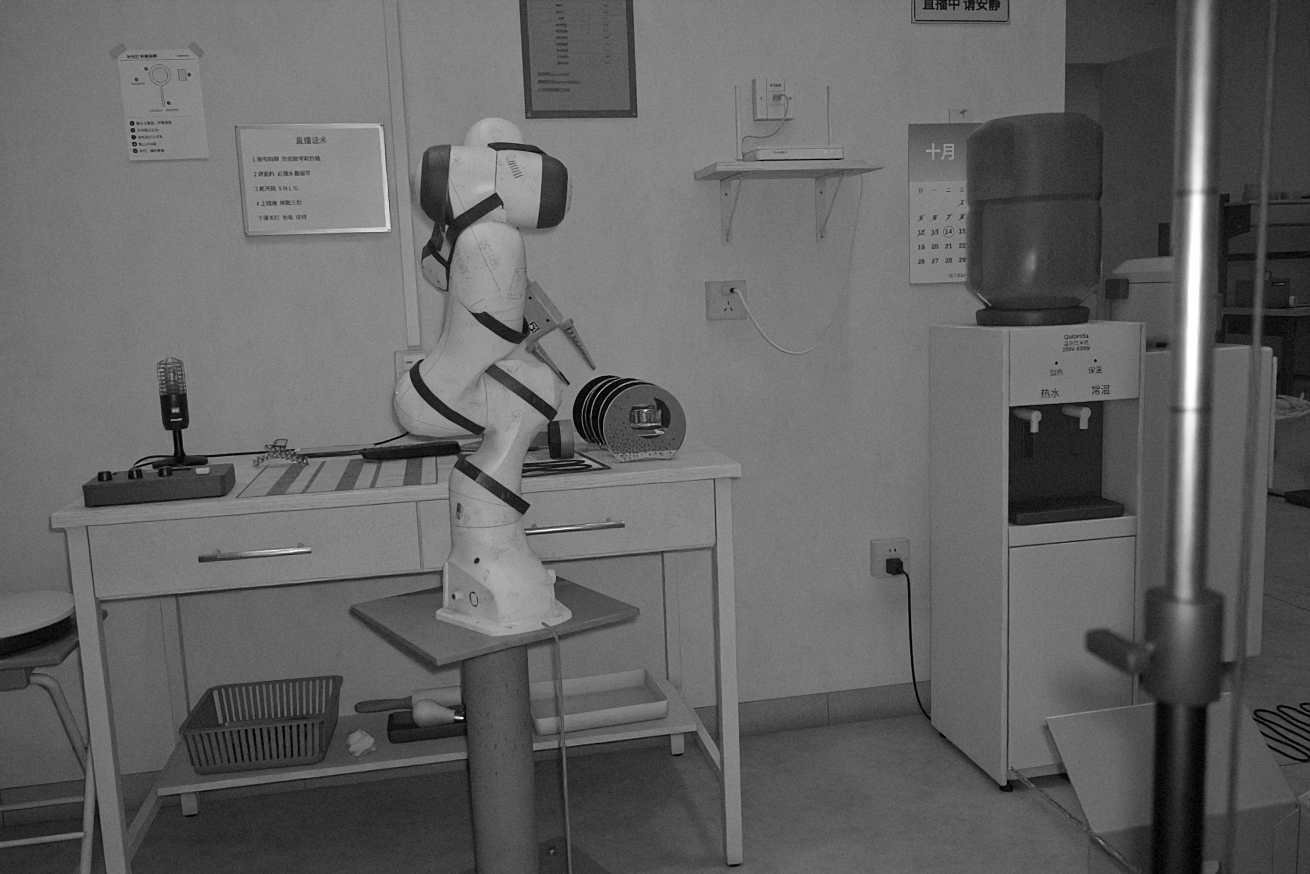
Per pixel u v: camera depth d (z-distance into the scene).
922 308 2.543
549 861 2.032
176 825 2.253
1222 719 1.570
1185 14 0.492
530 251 2.347
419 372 1.620
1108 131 5.744
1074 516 2.195
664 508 1.892
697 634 2.536
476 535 1.668
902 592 2.627
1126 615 2.246
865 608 2.613
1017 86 2.520
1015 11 2.495
